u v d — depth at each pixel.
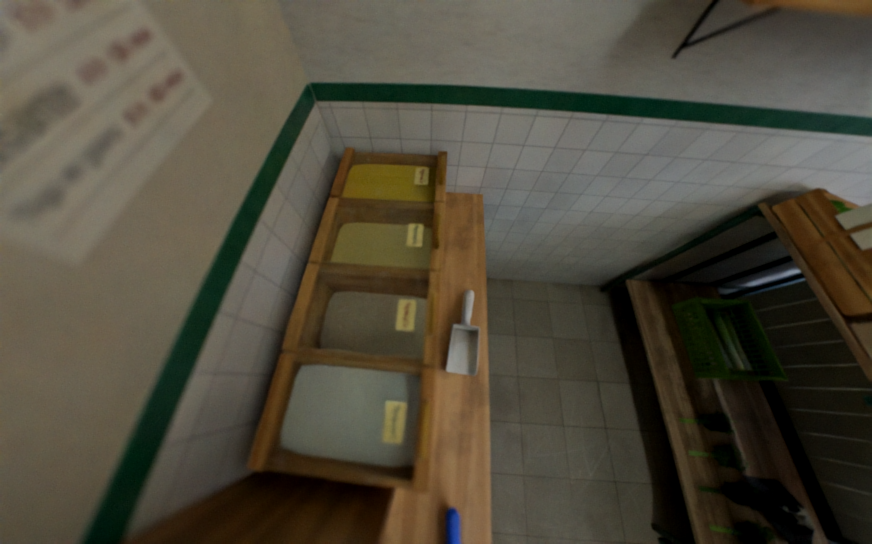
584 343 1.525
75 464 0.238
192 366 0.362
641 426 1.315
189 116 0.336
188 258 0.354
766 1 0.294
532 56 0.540
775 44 0.465
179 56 0.313
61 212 0.220
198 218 0.366
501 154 0.791
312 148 0.684
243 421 0.479
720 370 1.089
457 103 0.650
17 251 0.196
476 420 0.626
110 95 0.248
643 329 1.317
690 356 1.231
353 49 0.558
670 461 1.238
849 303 0.621
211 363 0.400
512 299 1.664
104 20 0.236
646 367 1.452
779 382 1.320
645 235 1.112
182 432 0.352
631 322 1.577
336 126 0.747
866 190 0.751
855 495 1.020
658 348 1.270
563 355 1.497
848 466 1.050
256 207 0.481
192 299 0.364
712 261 1.183
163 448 0.324
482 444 0.602
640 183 0.837
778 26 0.441
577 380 1.431
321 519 0.356
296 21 0.515
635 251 1.247
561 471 1.236
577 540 1.112
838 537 1.040
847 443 1.060
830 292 0.655
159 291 0.316
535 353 1.506
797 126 0.597
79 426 0.241
